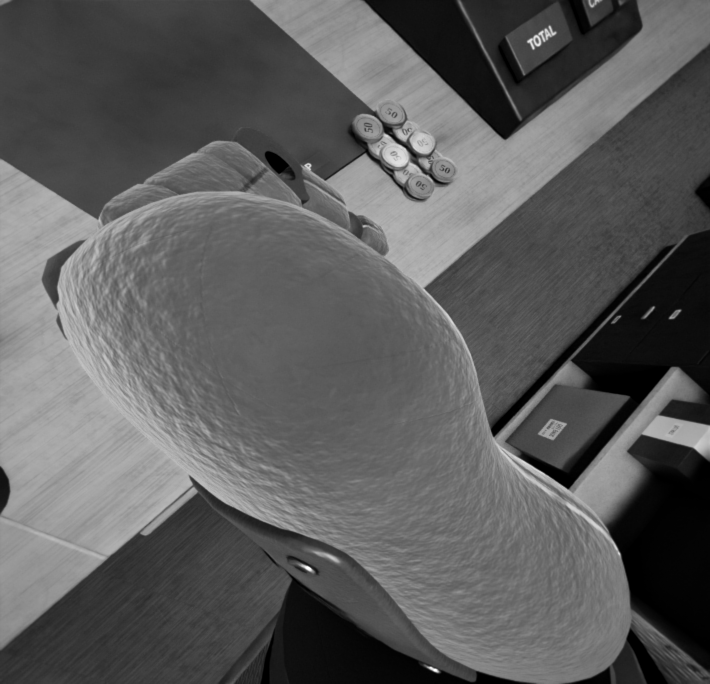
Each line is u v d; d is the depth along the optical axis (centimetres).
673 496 87.3
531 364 134.7
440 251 21.6
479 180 22.3
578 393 110.5
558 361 136.6
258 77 17.9
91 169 15.9
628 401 94.2
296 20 18.7
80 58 15.7
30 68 15.1
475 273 126.5
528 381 134.4
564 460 92.5
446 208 21.6
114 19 16.0
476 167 22.2
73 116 15.6
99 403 16.4
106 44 15.9
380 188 20.3
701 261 120.7
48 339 15.7
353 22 19.7
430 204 21.3
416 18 18.9
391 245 20.6
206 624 101.5
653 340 103.3
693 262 123.6
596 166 142.8
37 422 15.7
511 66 19.2
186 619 99.9
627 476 83.7
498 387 130.3
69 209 15.9
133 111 16.3
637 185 149.9
